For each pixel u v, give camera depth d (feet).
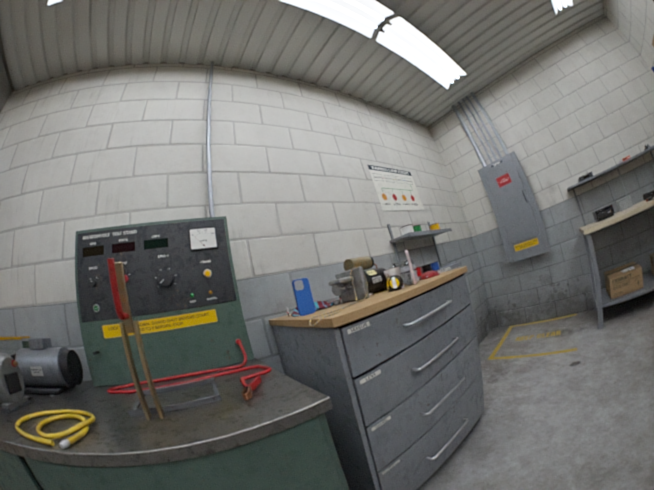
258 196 4.273
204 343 2.668
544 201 5.951
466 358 3.215
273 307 3.845
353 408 2.026
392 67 5.984
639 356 1.252
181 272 2.765
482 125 7.476
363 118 6.923
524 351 4.959
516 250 6.744
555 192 5.525
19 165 1.538
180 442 0.868
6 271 1.247
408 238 5.763
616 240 3.576
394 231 5.999
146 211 3.105
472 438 2.840
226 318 2.925
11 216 1.423
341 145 5.917
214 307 2.883
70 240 2.235
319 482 1.148
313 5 3.391
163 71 3.724
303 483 1.097
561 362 3.360
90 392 1.428
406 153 7.651
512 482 1.381
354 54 5.324
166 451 0.769
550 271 5.947
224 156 4.105
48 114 1.959
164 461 0.732
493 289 8.029
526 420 2.477
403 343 2.564
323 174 5.278
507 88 6.078
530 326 6.287
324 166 5.360
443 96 7.536
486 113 7.031
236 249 3.790
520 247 6.602
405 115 8.662
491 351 6.088
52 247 1.998
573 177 4.810
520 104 5.856
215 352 2.706
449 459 2.569
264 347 3.559
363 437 1.961
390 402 2.236
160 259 2.649
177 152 3.613
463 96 7.547
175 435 0.941
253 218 4.102
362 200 5.691
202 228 3.047
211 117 4.154
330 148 5.661
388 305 2.536
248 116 4.649
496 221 7.736
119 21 1.996
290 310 3.989
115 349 1.989
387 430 2.104
